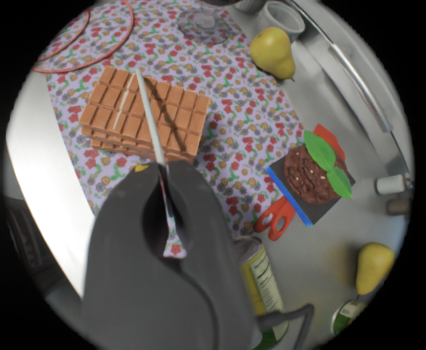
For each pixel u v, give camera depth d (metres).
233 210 0.243
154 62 0.258
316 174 0.226
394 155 0.317
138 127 0.173
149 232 0.102
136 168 0.118
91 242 0.073
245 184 0.255
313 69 0.349
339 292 0.264
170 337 0.052
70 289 0.869
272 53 0.254
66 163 0.207
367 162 0.336
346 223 0.292
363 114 0.337
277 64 0.271
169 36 0.274
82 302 0.057
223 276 0.068
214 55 0.287
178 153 0.185
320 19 0.293
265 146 0.275
